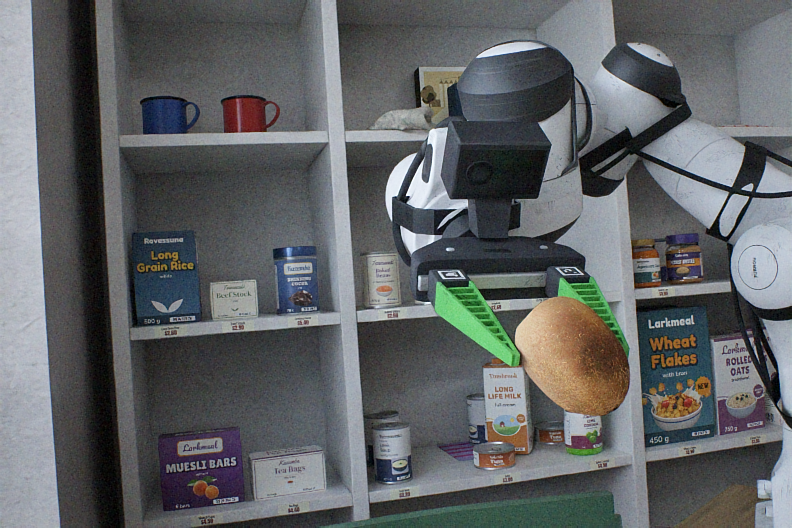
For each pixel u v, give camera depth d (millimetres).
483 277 501
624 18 1790
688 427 1593
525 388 1585
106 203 1279
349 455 1377
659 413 1576
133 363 1317
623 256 1527
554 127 627
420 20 1720
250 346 1633
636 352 1527
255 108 1405
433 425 1732
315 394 1665
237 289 1395
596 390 378
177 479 1336
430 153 567
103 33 1287
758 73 1900
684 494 1894
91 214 1465
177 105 1373
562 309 389
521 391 1580
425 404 1729
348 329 1378
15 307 983
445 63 1771
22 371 982
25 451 980
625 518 1558
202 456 1348
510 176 511
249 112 1398
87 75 1507
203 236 1616
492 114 622
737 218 902
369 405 1695
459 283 475
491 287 505
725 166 911
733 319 1950
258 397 1634
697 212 948
